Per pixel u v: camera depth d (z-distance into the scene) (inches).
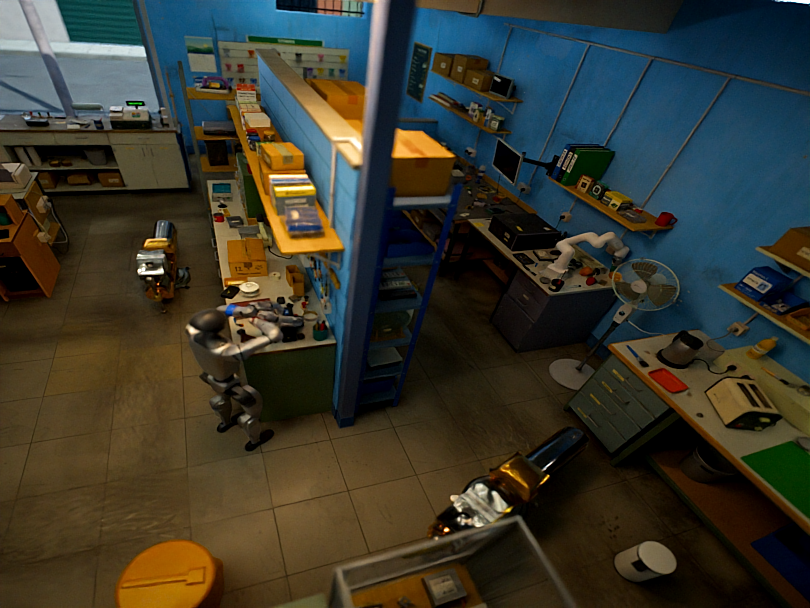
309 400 110.06
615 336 138.75
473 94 185.51
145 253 133.20
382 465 106.06
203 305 146.58
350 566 54.76
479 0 88.82
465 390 128.39
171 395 115.90
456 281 173.92
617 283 109.63
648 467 113.17
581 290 124.19
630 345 104.23
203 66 221.16
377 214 63.23
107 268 157.40
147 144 188.83
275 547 88.37
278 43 222.16
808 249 79.97
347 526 93.34
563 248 122.19
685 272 113.19
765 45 88.28
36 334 128.09
